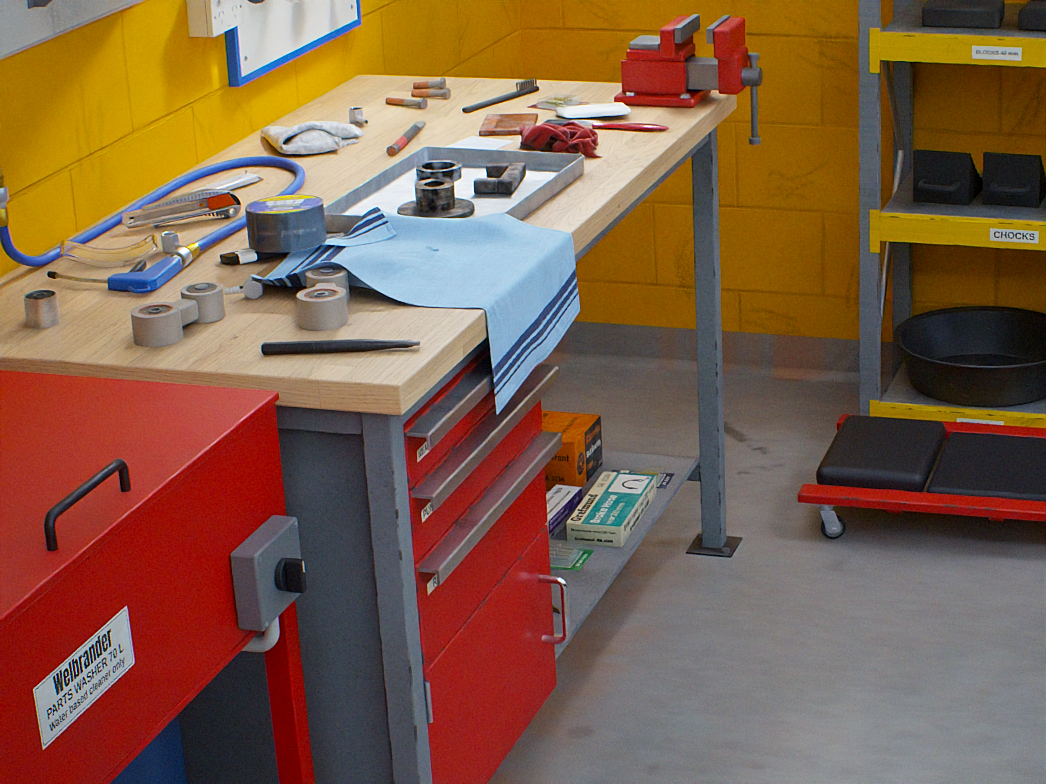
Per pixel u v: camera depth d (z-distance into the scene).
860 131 4.698
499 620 3.265
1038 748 3.732
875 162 4.714
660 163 3.760
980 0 4.723
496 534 3.226
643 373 5.423
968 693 3.914
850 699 3.905
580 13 5.190
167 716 2.562
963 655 4.046
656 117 3.989
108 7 3.452
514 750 3.764
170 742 2.790
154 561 2.507
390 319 2.996
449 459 3.011
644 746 3.769
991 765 3.685
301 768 2.930
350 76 4.349
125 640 2.454
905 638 4.113
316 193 3.583
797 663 4.033
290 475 2.938
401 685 2.962
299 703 2.910
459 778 3.153
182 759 2.846
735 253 5.310
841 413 5.154
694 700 3.913
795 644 4.101
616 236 5.370
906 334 5.081
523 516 3.331
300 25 4.076
